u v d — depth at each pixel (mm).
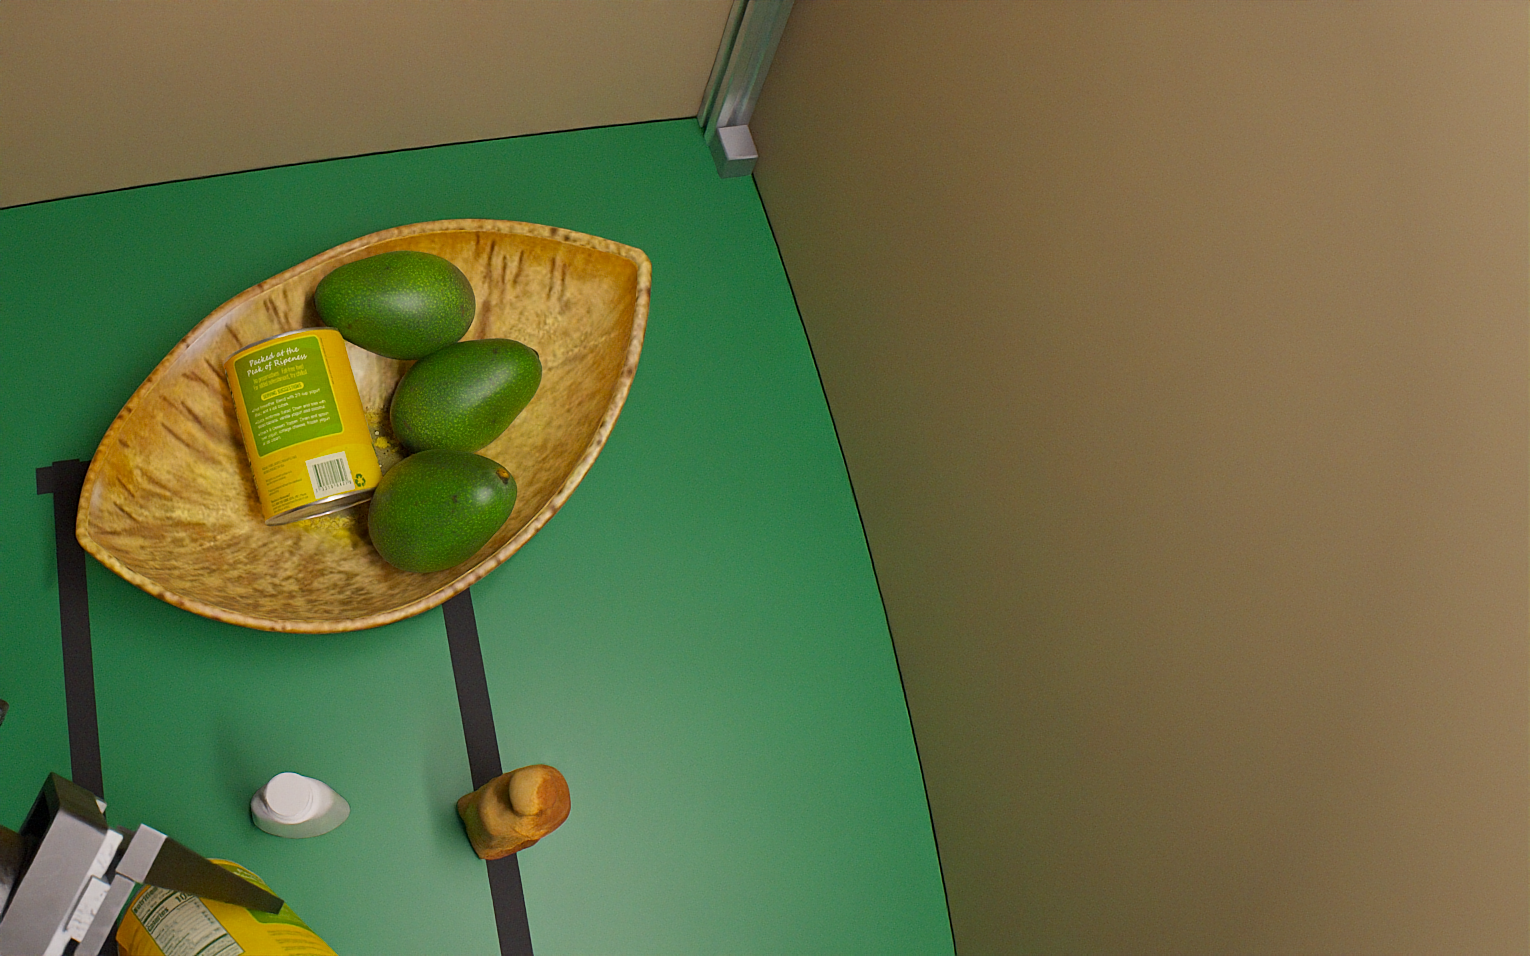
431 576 726
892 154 671
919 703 704
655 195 900
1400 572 292
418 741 732
